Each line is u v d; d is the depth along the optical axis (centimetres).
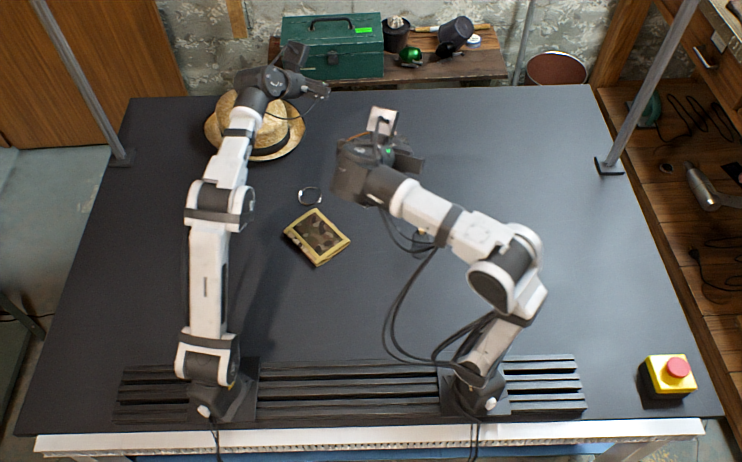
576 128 149.4
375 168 77.5
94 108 130.9
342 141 93.0
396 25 212.8
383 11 224.3
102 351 113.7
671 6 184.9
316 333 114.9
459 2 222.5
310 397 105.6
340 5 221.3
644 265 122.9
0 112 233.3
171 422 103.5
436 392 104.1
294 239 127.5
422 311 117.4
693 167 208.4
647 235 127.8
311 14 223.9
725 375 167.0
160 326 116.8
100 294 121.8
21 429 104.5
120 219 134.4
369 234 129.9
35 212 230.6
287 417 102.3
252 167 143.7
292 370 107.1
